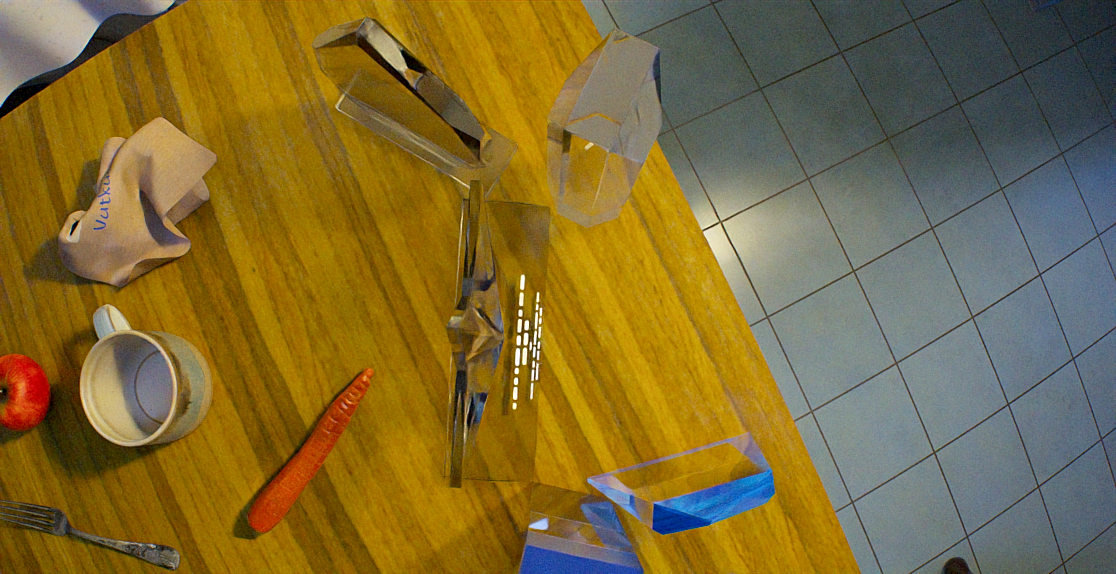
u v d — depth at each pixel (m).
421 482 0.676
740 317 0.688
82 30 0.693
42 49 0.665
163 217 0.650
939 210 1.577
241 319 0.688
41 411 0.649
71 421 0.680
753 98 1.596
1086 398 1.541
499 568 0.670
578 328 0.687
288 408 0.681
